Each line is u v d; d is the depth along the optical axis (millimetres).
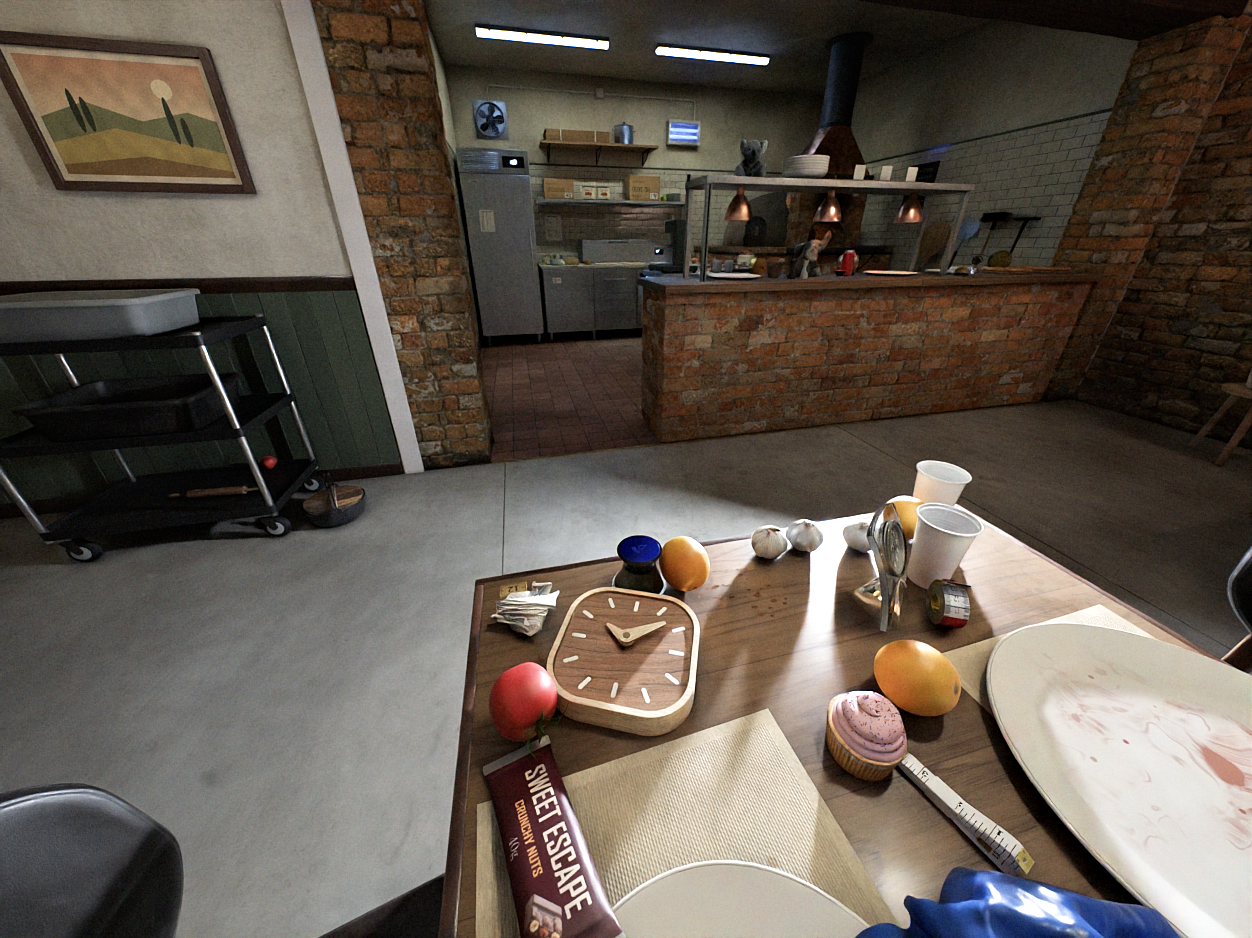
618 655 444
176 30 1510
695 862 315
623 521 1971
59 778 1030
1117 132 2860
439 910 493
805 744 389
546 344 5354
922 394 3099
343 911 825
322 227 1841
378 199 1852
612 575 585
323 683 1250
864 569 595
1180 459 2522
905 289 2698
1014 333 3064
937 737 394
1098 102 3150
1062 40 3309
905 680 391
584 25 3833
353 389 2132
